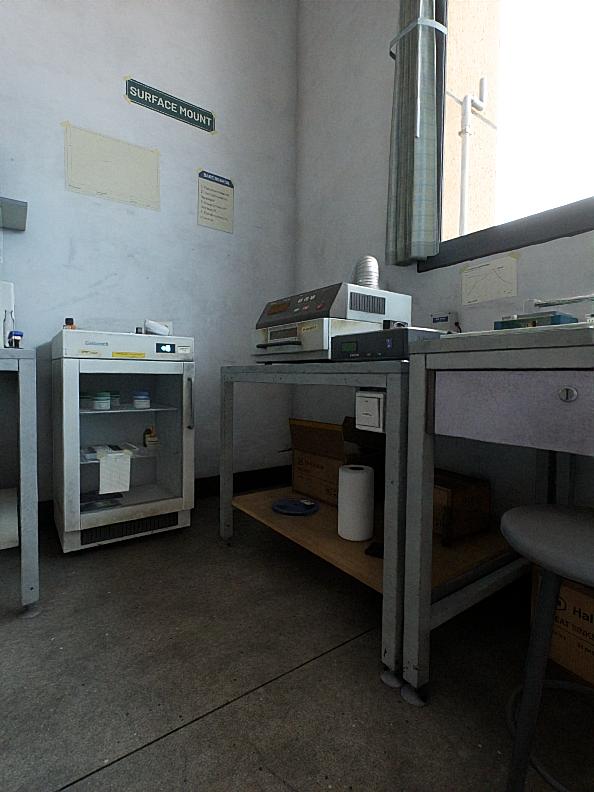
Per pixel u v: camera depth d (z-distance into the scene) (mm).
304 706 819
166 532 1715
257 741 740
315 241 2337
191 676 898
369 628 1076
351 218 2088
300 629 1068
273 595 1232
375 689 866
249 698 838
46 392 1760
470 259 1550
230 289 2259
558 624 928
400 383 848
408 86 1658
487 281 1495
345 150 2119
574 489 1273
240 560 1463
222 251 2222
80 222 1813
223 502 1571
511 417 666
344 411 2151
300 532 1260
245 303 2318
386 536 884
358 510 1190
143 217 1971
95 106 1831
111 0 1853
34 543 1113
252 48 2284
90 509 1550
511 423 666
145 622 1091
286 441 2523
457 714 804
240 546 1583
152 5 1959
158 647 992
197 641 1016
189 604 1179
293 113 2463
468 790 656
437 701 836
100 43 1833
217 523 1826
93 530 1491
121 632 1048
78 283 1817
